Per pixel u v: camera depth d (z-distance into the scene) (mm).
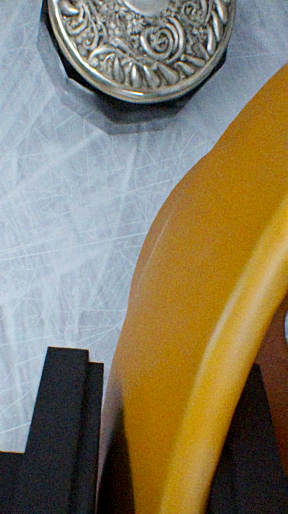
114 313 418
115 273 421
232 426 104
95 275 419
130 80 381
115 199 425
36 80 426
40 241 417
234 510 92
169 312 110
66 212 421
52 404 105
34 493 90
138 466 107
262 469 97
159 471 100
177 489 96
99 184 425
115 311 418
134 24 380
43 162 422
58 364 114
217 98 439
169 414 101
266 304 94
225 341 95
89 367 117
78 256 419
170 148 432
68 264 418
